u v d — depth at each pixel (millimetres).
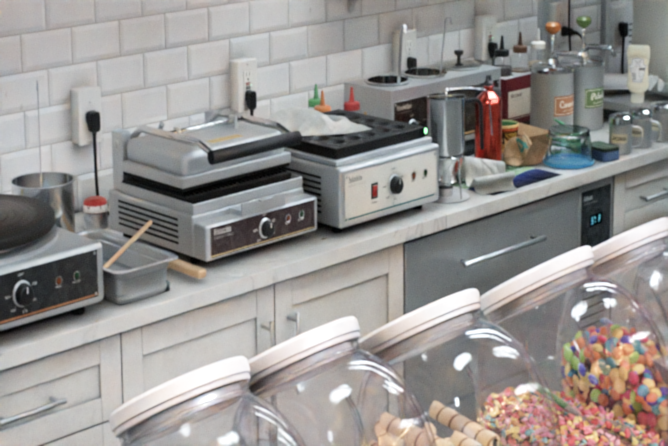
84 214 3820
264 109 4399
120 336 3241
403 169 3841
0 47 3755
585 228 4380
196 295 3344
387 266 3803
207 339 3420
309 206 3679
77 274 3138
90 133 3927
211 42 4231
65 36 3885
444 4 4895
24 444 3097
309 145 3784
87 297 3169
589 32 5465
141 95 4080
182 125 4192
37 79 3842
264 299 3520
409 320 1396
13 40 3779
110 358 3225
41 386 3117
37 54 3832
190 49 4179
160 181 3572
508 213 4120
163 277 3322
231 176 3613
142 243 3427
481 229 4047
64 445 3169
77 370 3168
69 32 3894
